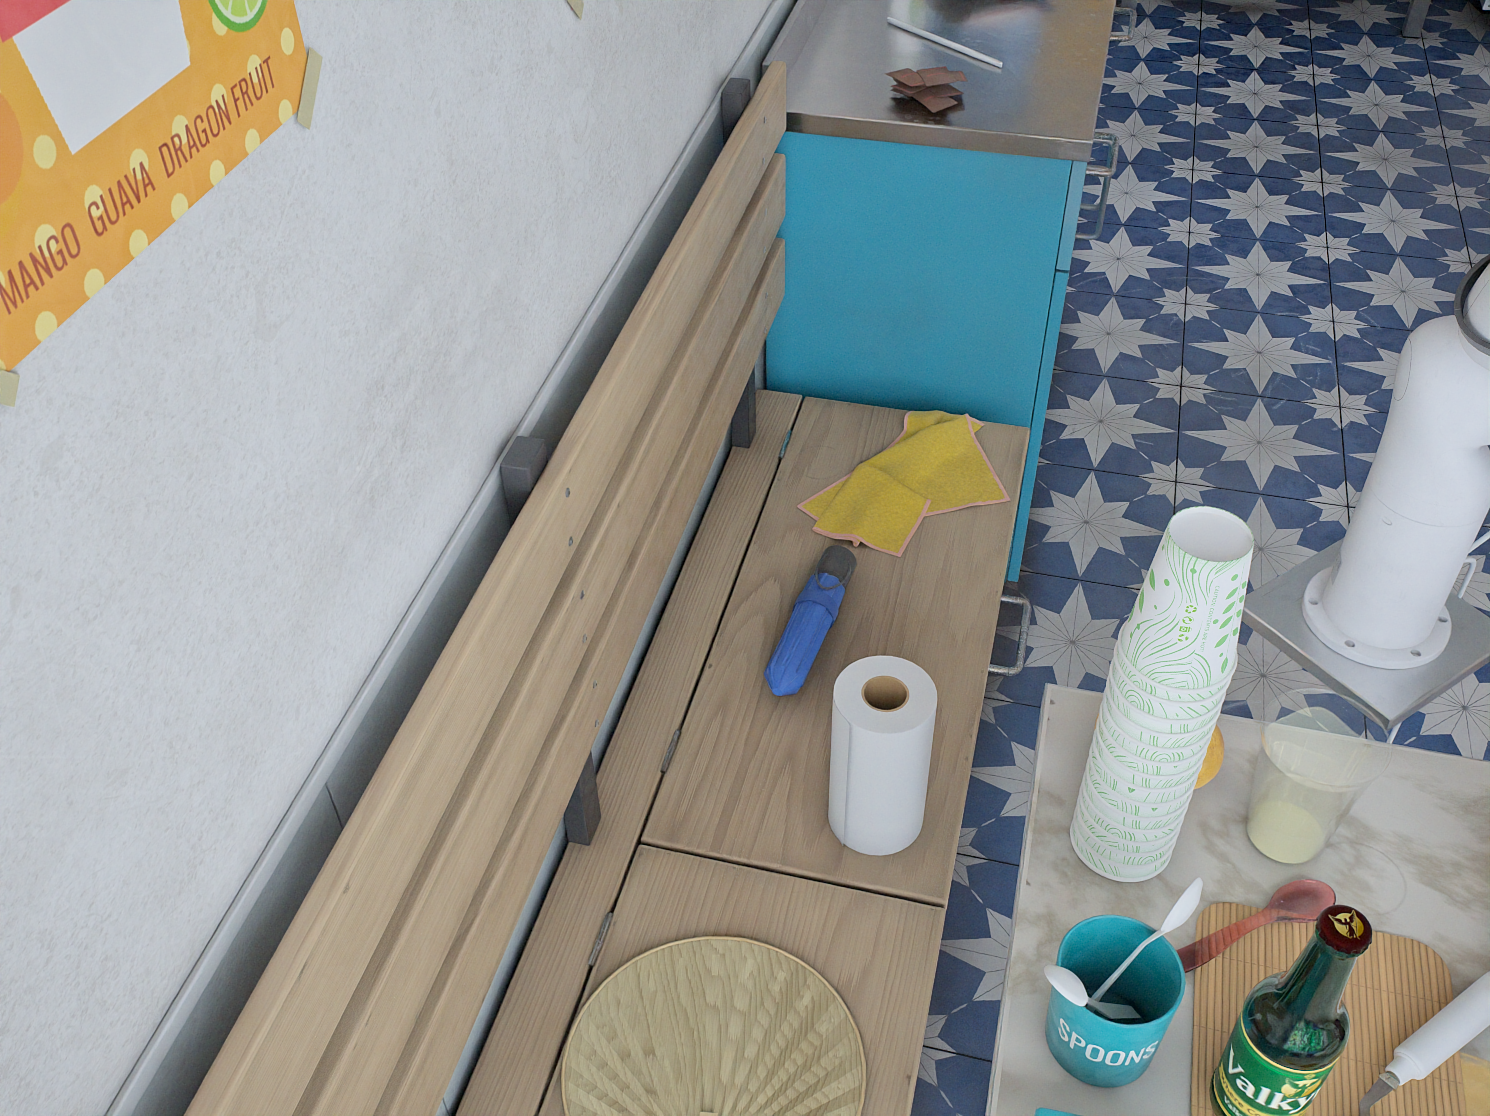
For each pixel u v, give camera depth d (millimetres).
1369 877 1085
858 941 1380
